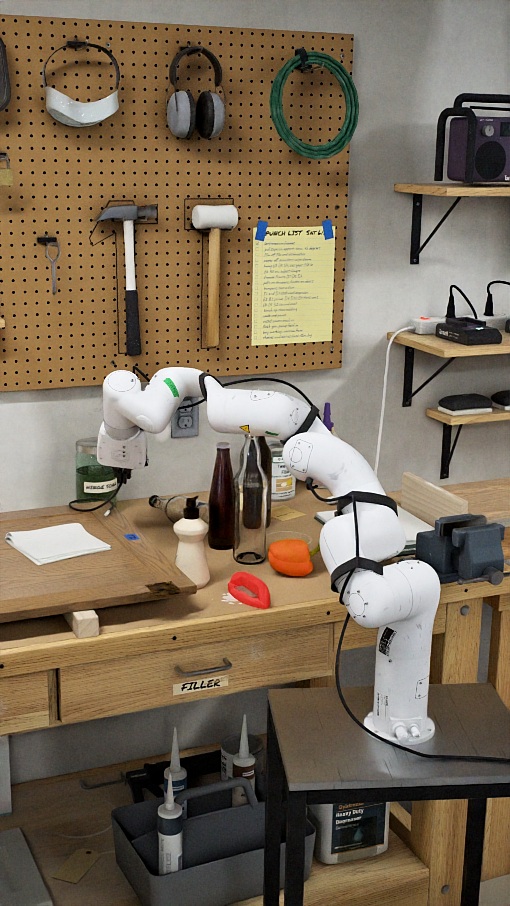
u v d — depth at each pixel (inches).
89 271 103.09
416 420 122.18
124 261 104.15
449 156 110.26
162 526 103.66
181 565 89.00
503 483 123.51
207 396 87.62
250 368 111.81
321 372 116.18
